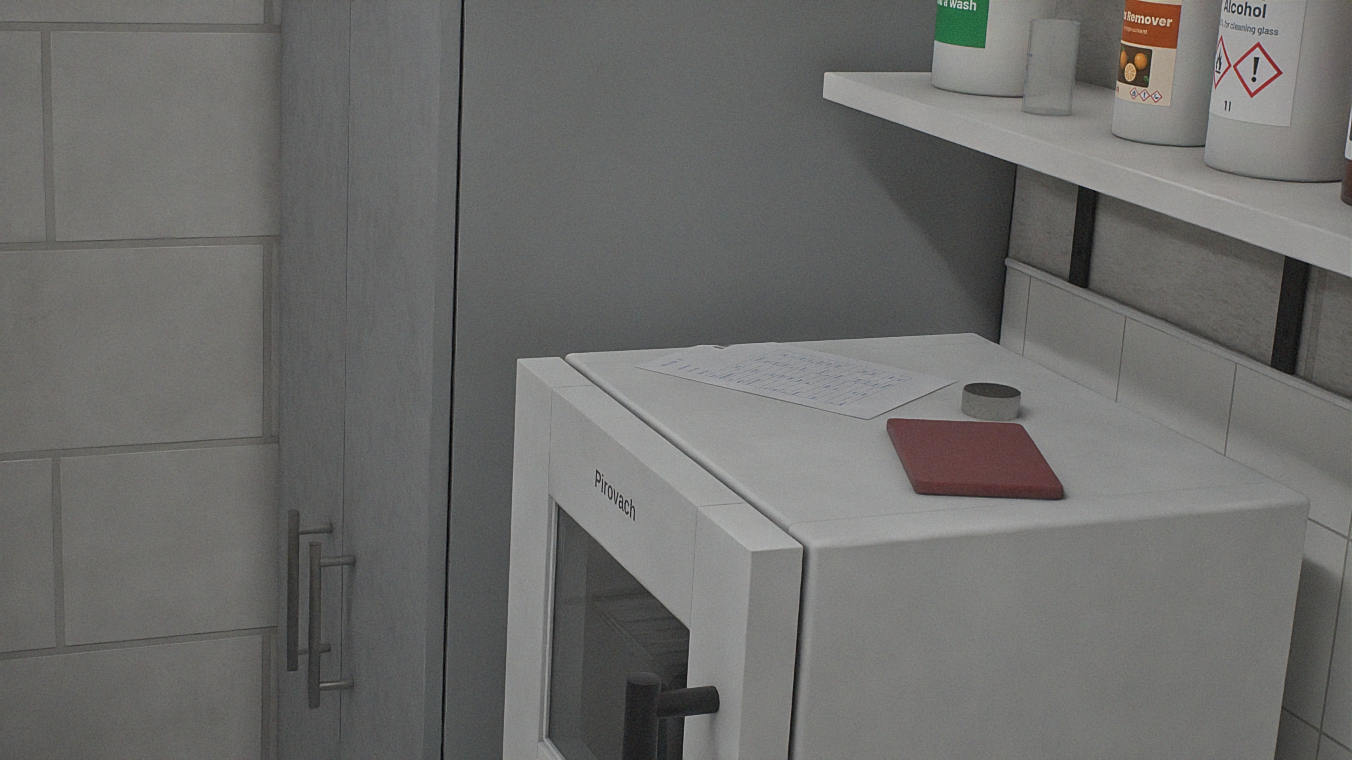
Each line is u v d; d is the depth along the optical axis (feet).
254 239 7.558
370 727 6.680
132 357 7.505
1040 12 5.553
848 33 6.035
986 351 5.927
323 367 7.009
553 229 5.854
